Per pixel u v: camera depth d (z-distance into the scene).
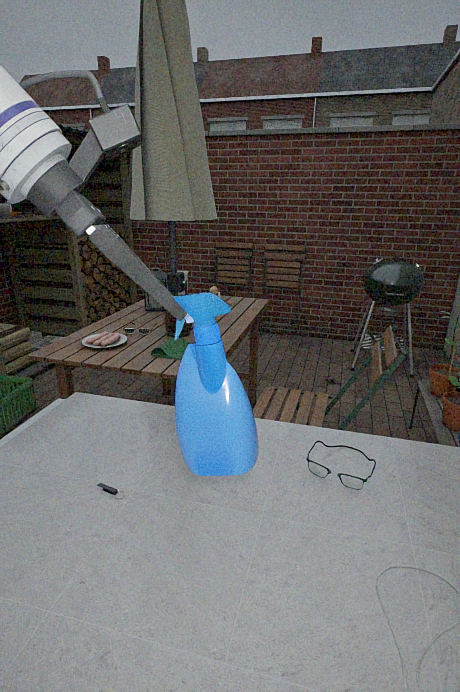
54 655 0.576
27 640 0.595
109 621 0.623
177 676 0.553
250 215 3.934
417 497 0.892
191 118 1.697
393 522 0.822
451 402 1.920
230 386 0.525
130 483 0.924
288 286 3.996
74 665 0.564
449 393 1.965
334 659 0.576
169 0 1.561
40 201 0.432
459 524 0.819
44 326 3.790
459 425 1.874
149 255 4.378
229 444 0.525
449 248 3.555
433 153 3.348
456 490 0.915
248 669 0.562
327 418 2.631
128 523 0.811
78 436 1.101
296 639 0.601
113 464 0.988
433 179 3.411
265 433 1.127
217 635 0.606
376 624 0.624
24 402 2.557
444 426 1.938
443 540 0.780
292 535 0.787
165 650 0.585
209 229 4.095
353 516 0.836
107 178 4.116
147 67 1.625
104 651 0.582
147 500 0.873
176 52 1.610
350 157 3.526
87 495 0.885
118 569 0.710
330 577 0.701
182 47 1.615
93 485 0.916
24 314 3.804
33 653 0.579
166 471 0.966
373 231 3.678
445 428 1.921
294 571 0.711
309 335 4.186
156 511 0.843
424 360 3.602
